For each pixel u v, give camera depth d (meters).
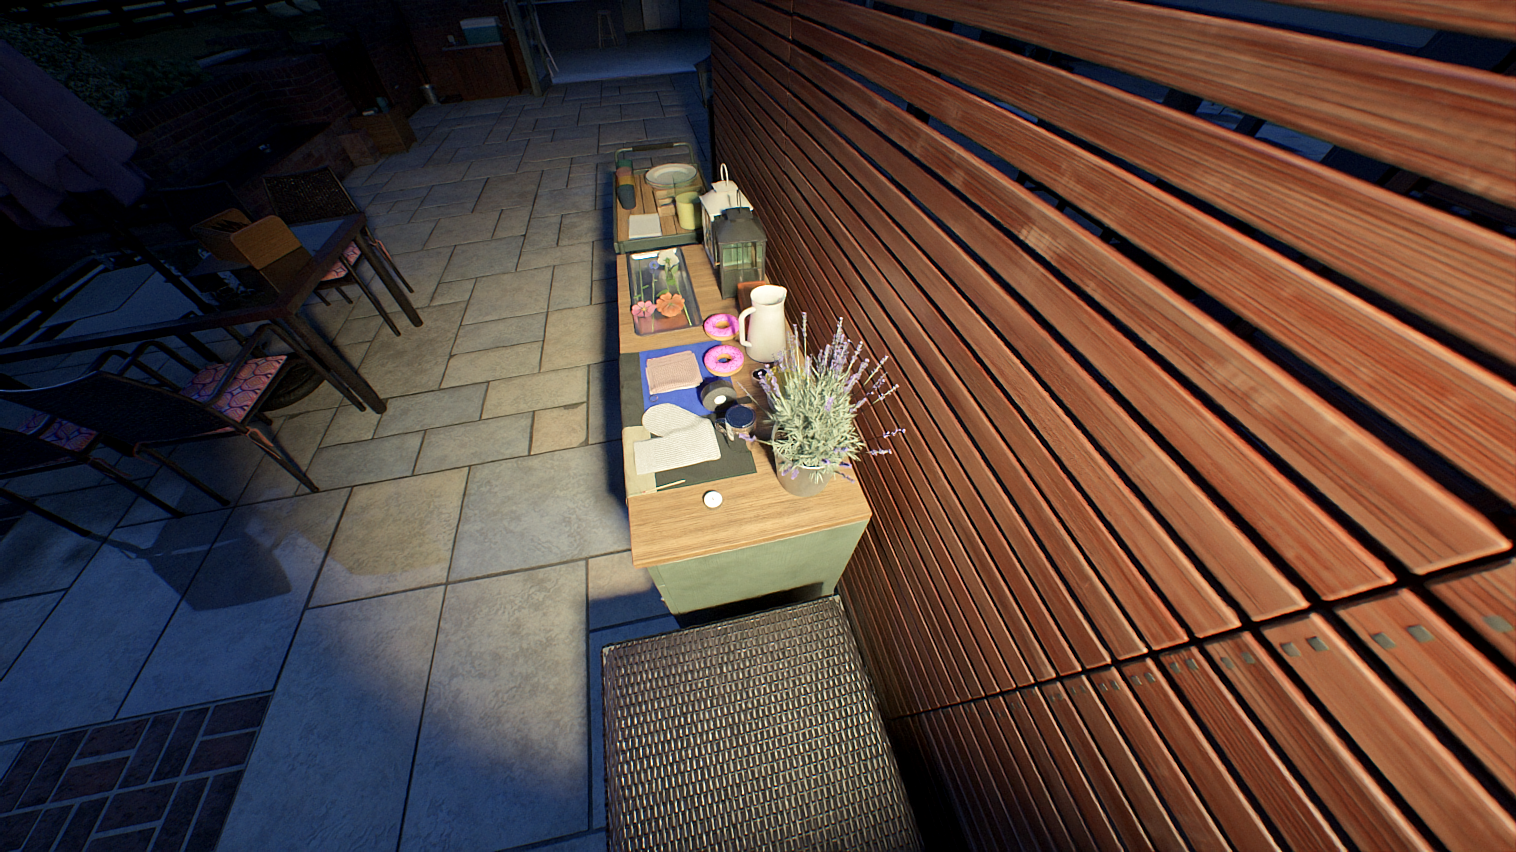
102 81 2.902
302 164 3.895
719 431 1.049
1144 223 0.350
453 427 2.154
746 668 0.945
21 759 1.237
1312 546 0.274
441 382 2.371
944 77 6.937
